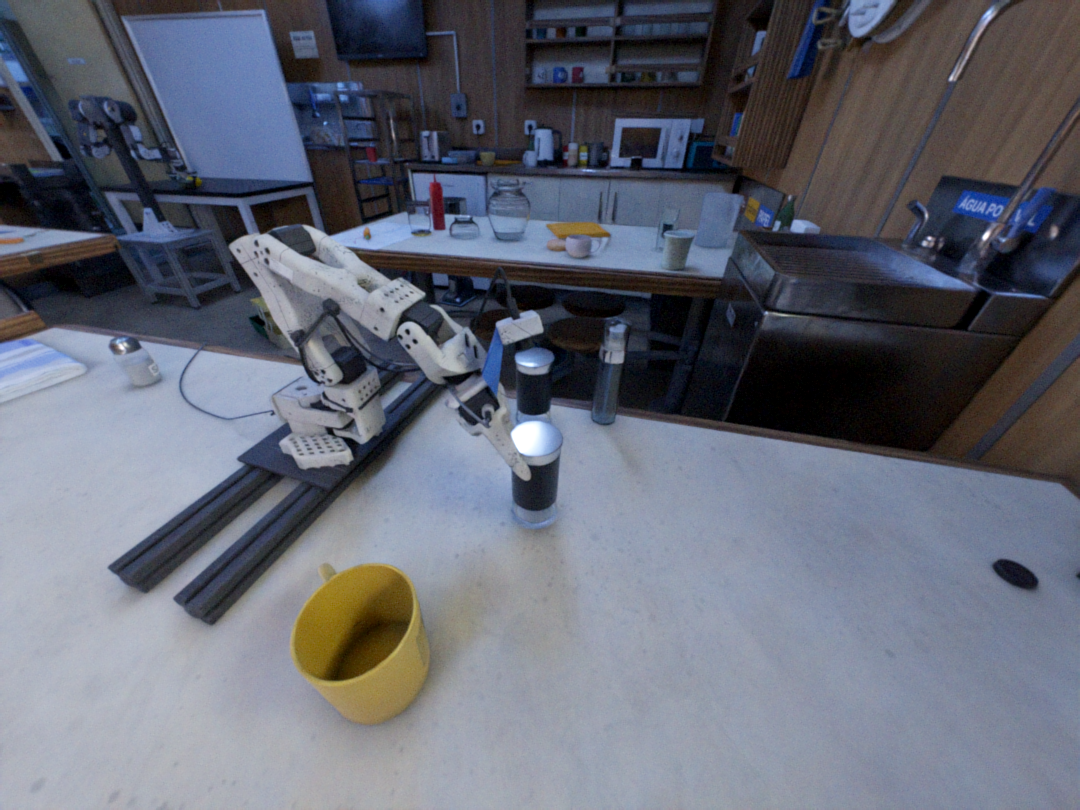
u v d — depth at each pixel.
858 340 0.635
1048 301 0.545
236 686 0.299
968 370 0.620
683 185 2.408
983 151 0.699
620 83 2.486
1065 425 0.510
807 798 0.252
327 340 2.452
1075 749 0.273
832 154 1.263
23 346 0.717
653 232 1.662
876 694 0.299
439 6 2.641
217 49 2.804
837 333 0.637
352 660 0.310
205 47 2.813
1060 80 0.585
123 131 2.333
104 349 0.744
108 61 3.277
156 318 2.703
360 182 2.949
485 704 0.291
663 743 0.274
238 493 0.421
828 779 0.259
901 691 0.301
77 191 2.819
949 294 0.569
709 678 0.307
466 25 2.663
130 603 0.350
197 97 3.021
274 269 0.318
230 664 0.311
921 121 0.872
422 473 0.486
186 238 2.691
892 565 0.389
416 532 0.415
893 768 0.264
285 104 2.919
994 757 0.269
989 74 0.713
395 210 3.525
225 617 0.341
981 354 0.603
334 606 0.289
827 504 0.452
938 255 0.725
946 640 0.332
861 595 0.363
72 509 0.435
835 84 1.321
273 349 2.345
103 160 3.839
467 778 0.258
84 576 0.370
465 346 0.359
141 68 3.358
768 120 1.590
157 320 2.675
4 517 0.425
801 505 0.450
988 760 0.268
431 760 0.265
